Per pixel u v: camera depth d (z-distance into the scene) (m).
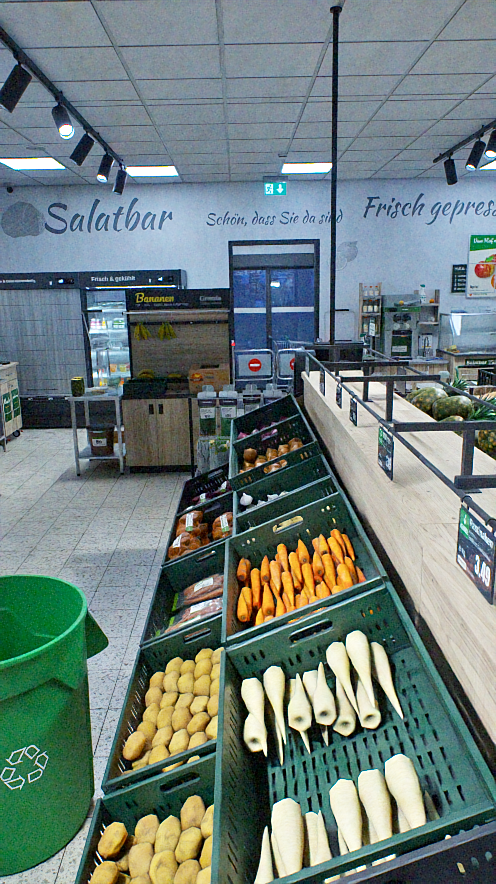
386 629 1.366
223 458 4.009
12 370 7.864
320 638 1.369
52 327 8.280
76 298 8.189
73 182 8.395
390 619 1.361
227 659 1.363
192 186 8.652
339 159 7.259
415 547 1.410
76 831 2.157
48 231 8.767
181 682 1.914
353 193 8.702
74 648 2.021
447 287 9.023
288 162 7.367
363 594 1.349
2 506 5.516
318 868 0.796
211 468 4.208
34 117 5.224
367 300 9.036
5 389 7.613
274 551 2.000
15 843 1.987
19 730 1.903
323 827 0.975
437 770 1.067
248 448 3.202
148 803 1.467
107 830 1.380
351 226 8.806
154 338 6.625
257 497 2.607
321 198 8.712
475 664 1.058
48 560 4.387
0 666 1.799
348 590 1.393
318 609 1.405
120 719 1.742
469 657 1.085
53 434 8.252
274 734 1.275
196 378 6.168
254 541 2.022
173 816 1.413
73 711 2.074
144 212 8.724
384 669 1.294
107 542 4.678
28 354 8.367
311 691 1.318
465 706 1.111
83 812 2.194
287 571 1.789
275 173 8.068
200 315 6.575
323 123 5.629
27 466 6.764
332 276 3.597
